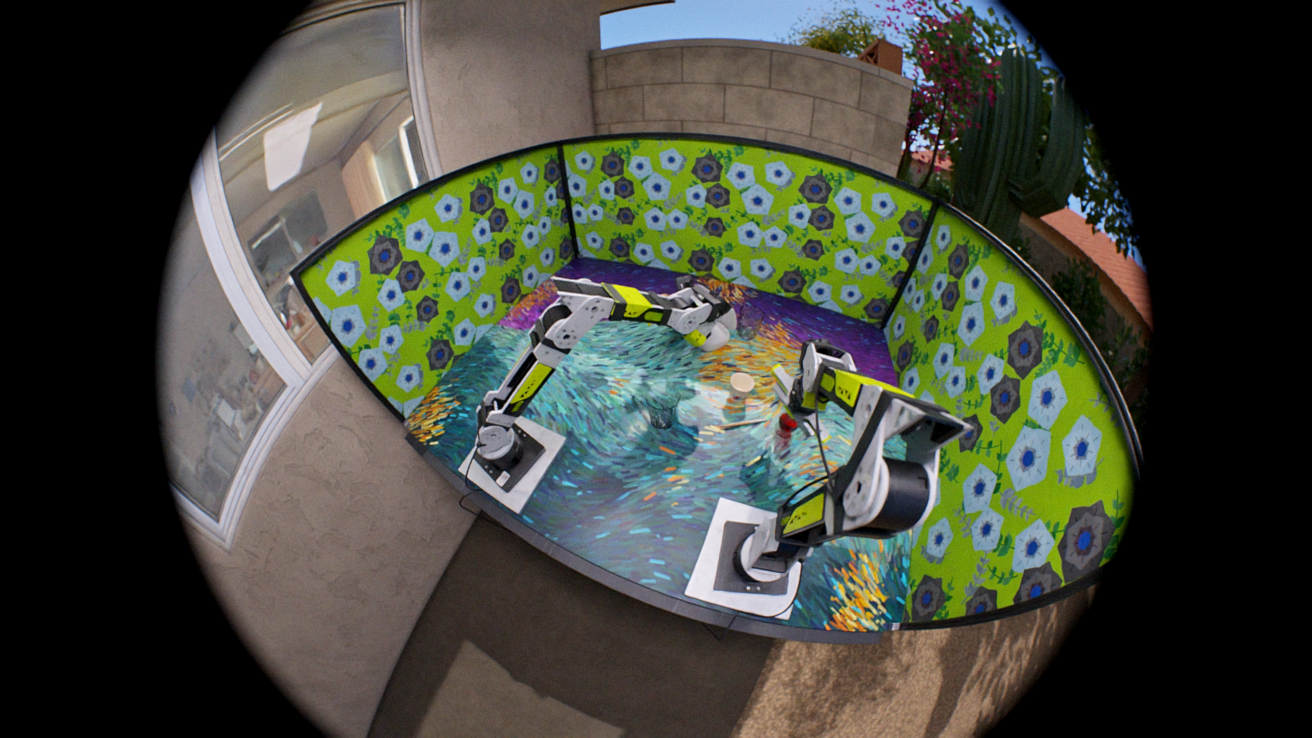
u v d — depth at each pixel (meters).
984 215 0.947
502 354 0.867
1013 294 0.249
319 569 0.305
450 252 0.700
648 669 0.712
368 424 0.593
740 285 1.116
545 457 0.608
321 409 0.424
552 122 0.926
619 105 1.061
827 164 0.655
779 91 0.781
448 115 0.516
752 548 0.385
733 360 0.828
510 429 0.564
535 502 0.547
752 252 0.995
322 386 0.426
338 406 0.483
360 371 0.491
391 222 0.478
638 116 1.085
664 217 1.033
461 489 0.554
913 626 0.234
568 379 0.790
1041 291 0.160
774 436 0.651
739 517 0.508
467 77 0.480
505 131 0.749
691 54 0.771
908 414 0.137
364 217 0.388
